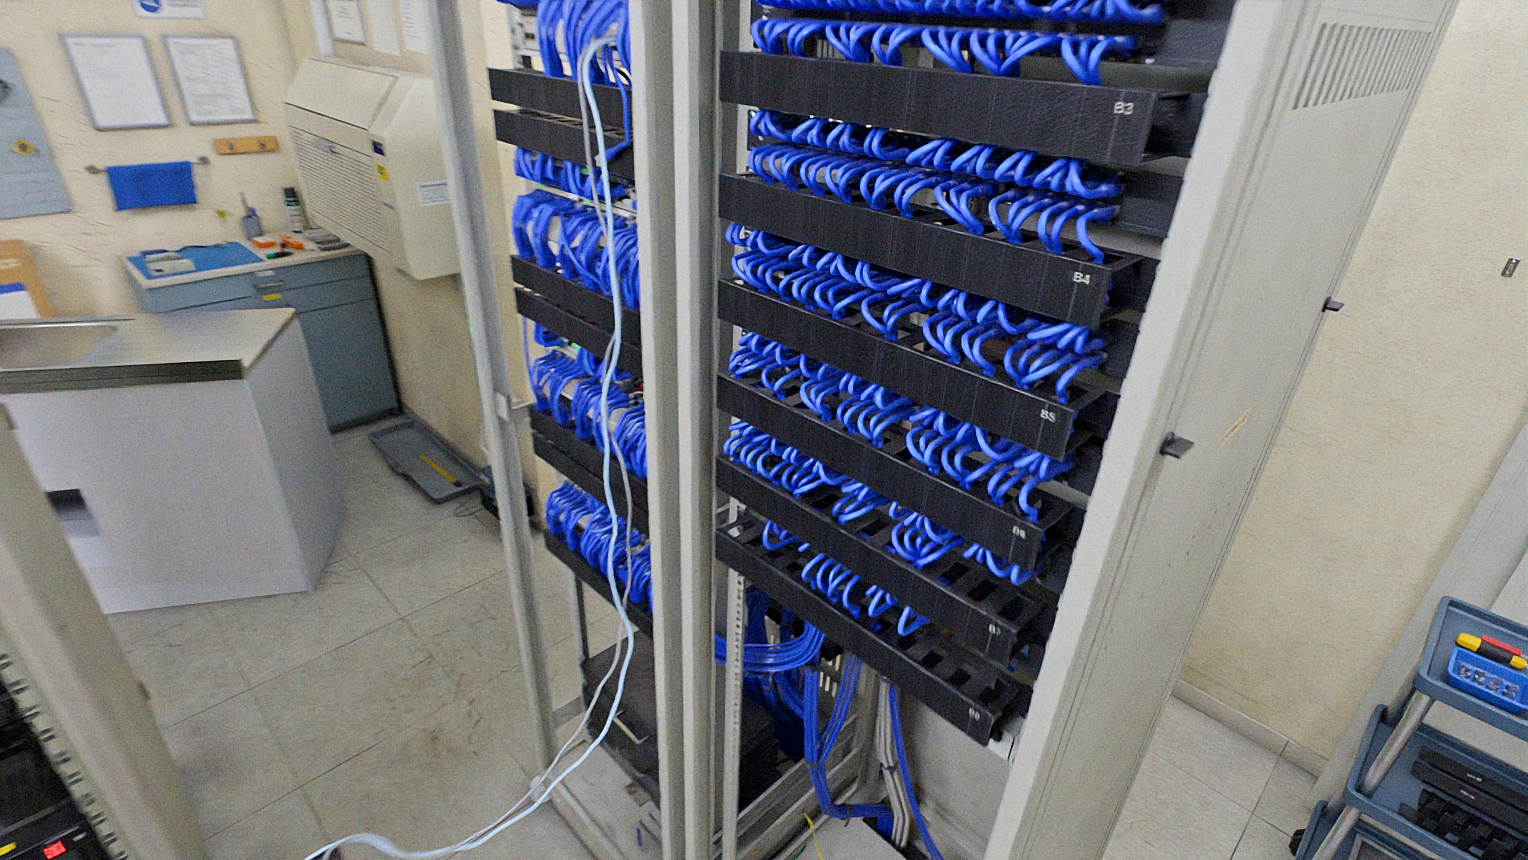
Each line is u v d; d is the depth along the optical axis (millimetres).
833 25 679
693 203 857
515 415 1514
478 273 1353
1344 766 1976
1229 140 470
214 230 3378
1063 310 594
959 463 727
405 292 3273
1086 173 612
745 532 1049
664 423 1060
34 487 1504
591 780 1953
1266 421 979
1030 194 627
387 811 1963
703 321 951
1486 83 1507
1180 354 555
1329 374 1847
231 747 2109
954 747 1815
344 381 3531
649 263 939
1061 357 655
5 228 2911
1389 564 1883
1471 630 1521
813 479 957
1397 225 1671
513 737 2175
